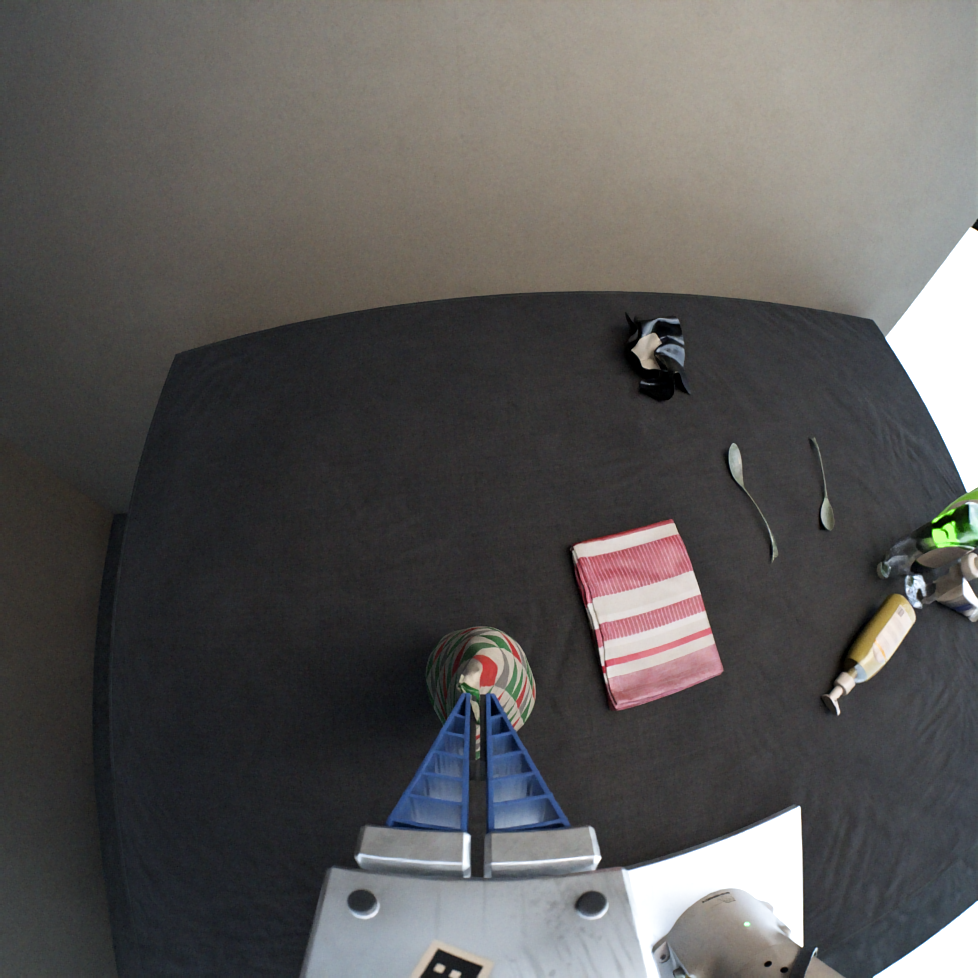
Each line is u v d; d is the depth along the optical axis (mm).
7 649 837
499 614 553
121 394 941
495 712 138
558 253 784
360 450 664
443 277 822
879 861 319
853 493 610
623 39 374
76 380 837
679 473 635
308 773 458
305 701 502
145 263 621
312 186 587
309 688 510
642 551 570
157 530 610
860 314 877
